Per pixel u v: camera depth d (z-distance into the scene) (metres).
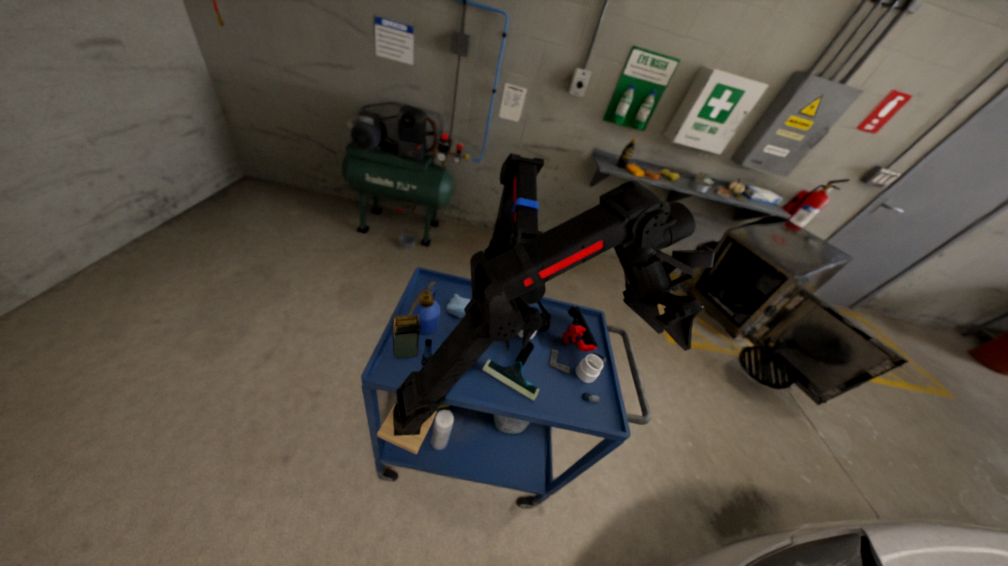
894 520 0.726
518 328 0.453
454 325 0.875
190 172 2.094
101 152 1.596
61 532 0.946
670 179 2.174
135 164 1.760
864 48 1.779
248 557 0.990
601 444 0.793
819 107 1.877
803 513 1.482
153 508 1.026
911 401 2.267
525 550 1.153
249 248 1.978
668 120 2.095
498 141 2.259
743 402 1.914
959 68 1.813
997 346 2.812
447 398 0.690
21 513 0.956
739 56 1.840
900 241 2.598
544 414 0.734
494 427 1.233
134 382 1.285
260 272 1.854
